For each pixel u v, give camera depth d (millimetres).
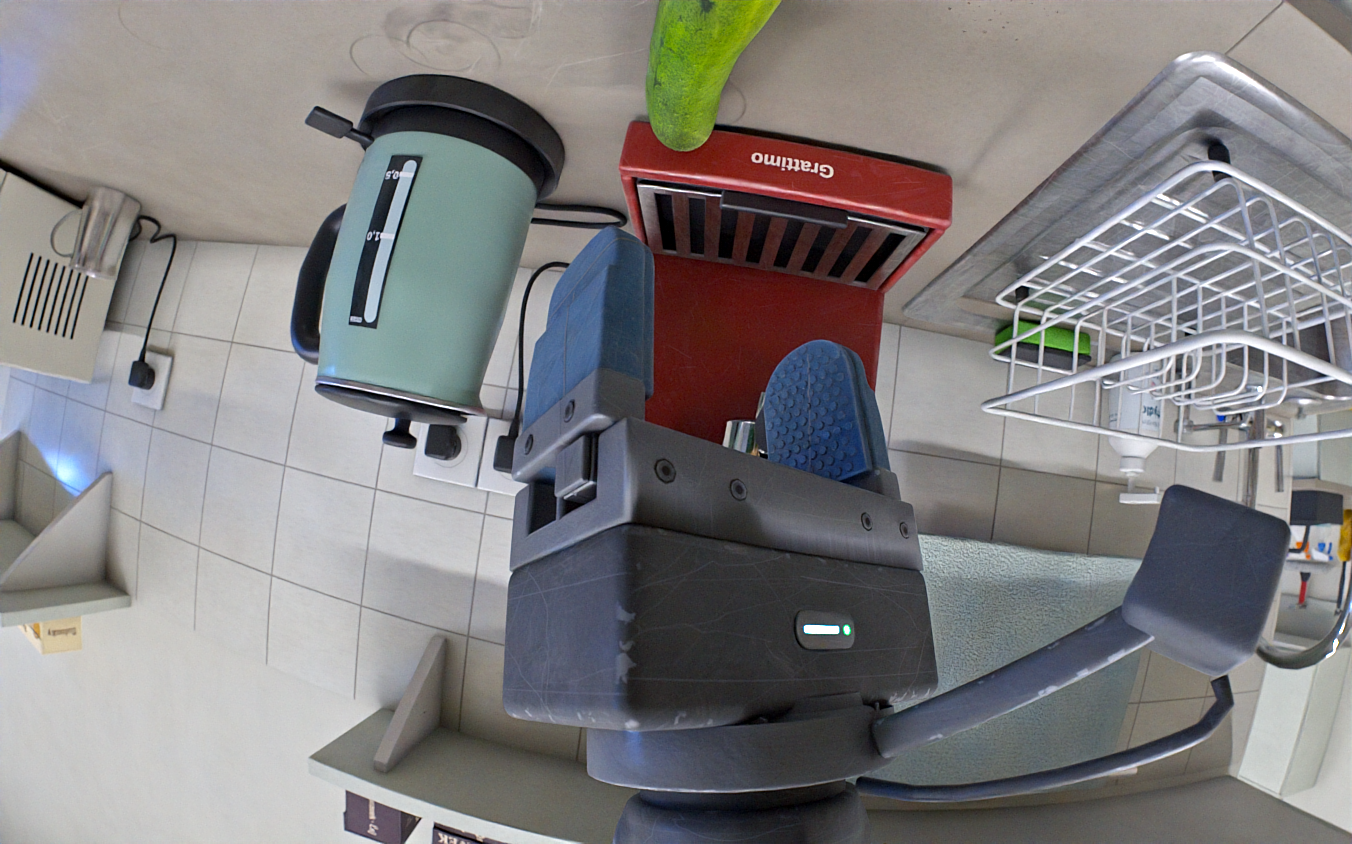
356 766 469
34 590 475
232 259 692
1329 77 143
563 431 115
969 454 654
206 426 660
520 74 311
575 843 446
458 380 342
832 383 180
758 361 459
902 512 151
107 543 636
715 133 336
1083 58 212
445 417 366
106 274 510
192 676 619
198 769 598
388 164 316
